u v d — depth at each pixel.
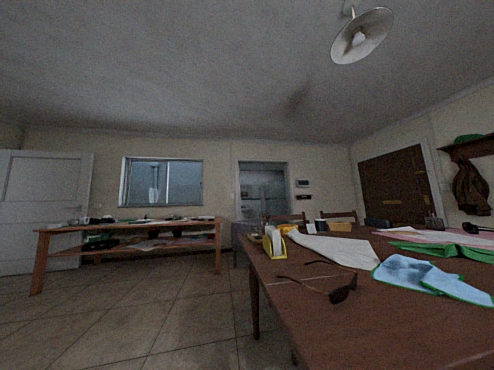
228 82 1.433
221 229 2.374
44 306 1.135
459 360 0.172
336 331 0.215
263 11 0.911
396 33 1.050
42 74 1.297
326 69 1.320
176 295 1.231
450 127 1.735
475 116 1.564
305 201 2.739
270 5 0.884
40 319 1.002
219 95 1.600
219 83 1.442
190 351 0.755
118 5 0.867
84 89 1.472
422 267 0.349
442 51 1.186
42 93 1.509
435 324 0.222
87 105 1.702
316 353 0.184
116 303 1.150
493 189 1.468
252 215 4.920
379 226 1.018
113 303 1.149
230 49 1.128
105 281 1.496
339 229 0.952
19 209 1.782
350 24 0.785
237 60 1.216
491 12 0.945
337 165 3.001
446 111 1.764
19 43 1.051
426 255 0.497
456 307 0.256
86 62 1.200
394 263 0.407
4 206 1.755
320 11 0.918
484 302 0.264
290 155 2.828
